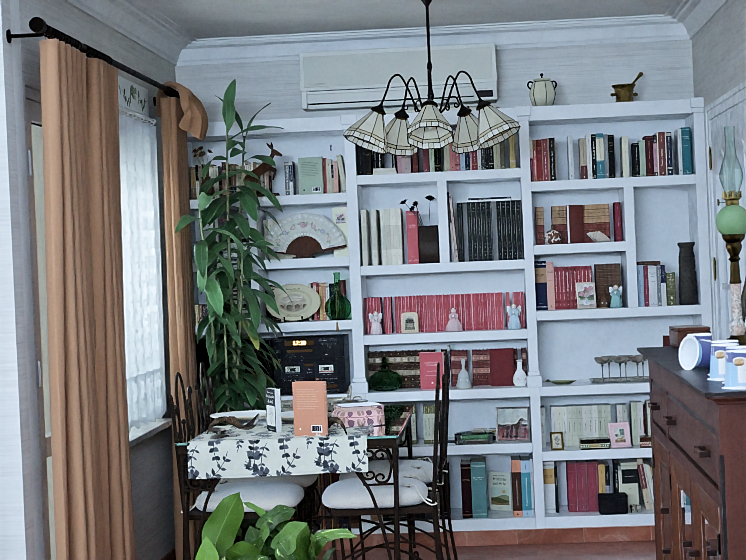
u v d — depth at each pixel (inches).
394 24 323.17
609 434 319.95
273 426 266.60
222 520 164.86
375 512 259.61
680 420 183.87
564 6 308.75
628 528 317.62
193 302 314.40
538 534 318.88
